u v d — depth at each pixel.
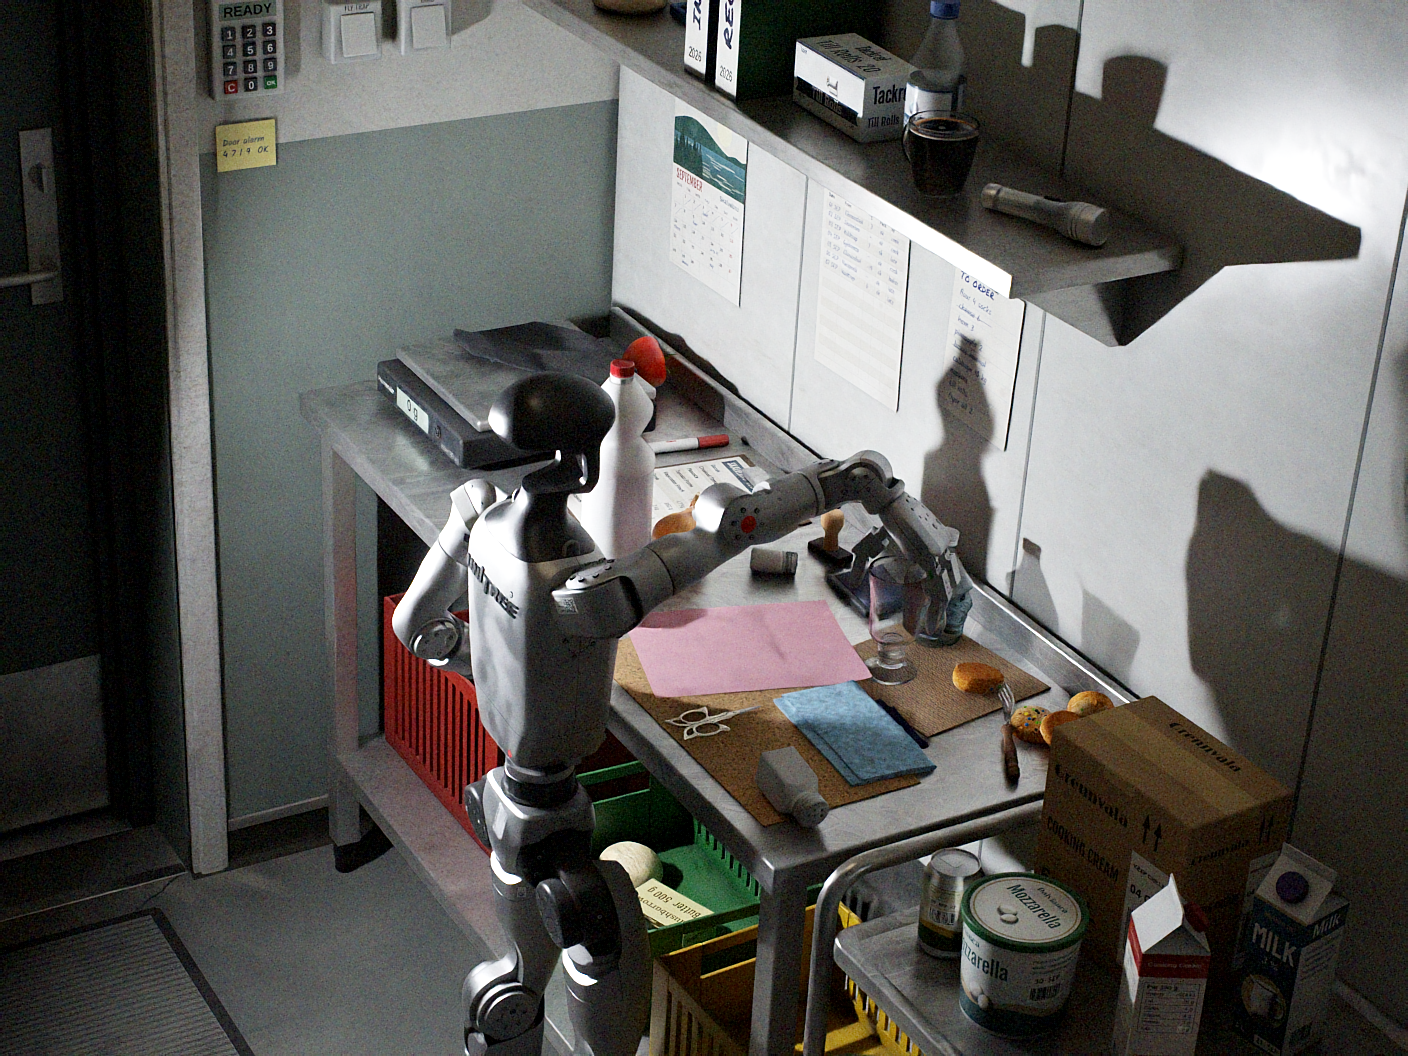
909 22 3.362
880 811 3.047
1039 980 2.724
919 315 3.476
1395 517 2.760
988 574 3.453
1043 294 3.016
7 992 4.041
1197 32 2.882
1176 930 2.605
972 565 3.482
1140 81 2.984
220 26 3.701
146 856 4.387
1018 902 2.765
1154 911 2.634
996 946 2.713
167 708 4.271
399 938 4.220
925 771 3.126
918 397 3.517
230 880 4.338
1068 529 3.276
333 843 4.353
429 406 3.822
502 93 4.009
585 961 3.231
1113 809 2.799
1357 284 2.741
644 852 3.939
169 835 4.414
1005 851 3.549
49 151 3.915
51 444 4.133
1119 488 3.168
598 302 4.266
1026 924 2.731
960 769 3.136
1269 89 2.800
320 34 3.816
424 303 4.102
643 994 3.272
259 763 4.328
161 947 4.160
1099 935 2.870
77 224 3.963
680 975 3.567
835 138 3.235
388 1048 3.975
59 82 3.882
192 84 3.733
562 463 3.082
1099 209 2.928
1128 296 3.080
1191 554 3.072
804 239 3.693
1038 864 2.939
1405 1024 2.904
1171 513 3.089
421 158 3.988
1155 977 2.616
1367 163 2.693
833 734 3.166
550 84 4.045
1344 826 2.928
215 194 3.843
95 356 4.071
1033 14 3.133
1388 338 2.716
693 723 3.188
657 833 4.045
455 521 3.198
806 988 3.717
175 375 3.925
